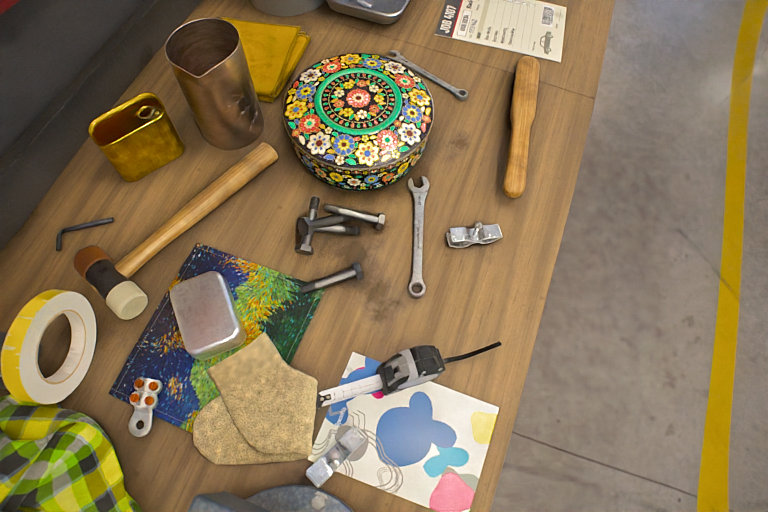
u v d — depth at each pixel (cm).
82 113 64.6
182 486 49.1
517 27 79.2
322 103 61.3
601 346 149.8
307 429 49.5
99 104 67.1
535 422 139.7
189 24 56.9
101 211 62.5
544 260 61.4
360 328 56.9
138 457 50.1
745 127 190.3
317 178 65.6
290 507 46.9
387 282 59.5
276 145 67.6
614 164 179.3
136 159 61.5
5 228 59.1
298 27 76.1
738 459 136.1
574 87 74.1
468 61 75.6
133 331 55.9
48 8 58.4
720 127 189.8
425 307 58.3
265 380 52.4
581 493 131.6
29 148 58.5
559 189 66.0
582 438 138.0
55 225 61.4
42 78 60.1
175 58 57.8
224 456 49.7
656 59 204.8
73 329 52.4
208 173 65.4
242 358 53.9
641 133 186.3
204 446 50.0
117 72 68.1
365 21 78.7
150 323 56.2
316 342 56.1
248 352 54.3
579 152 68.8
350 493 49.5
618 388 144.4
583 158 179.9
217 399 52.2
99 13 64.7
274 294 58.2
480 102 72.1
